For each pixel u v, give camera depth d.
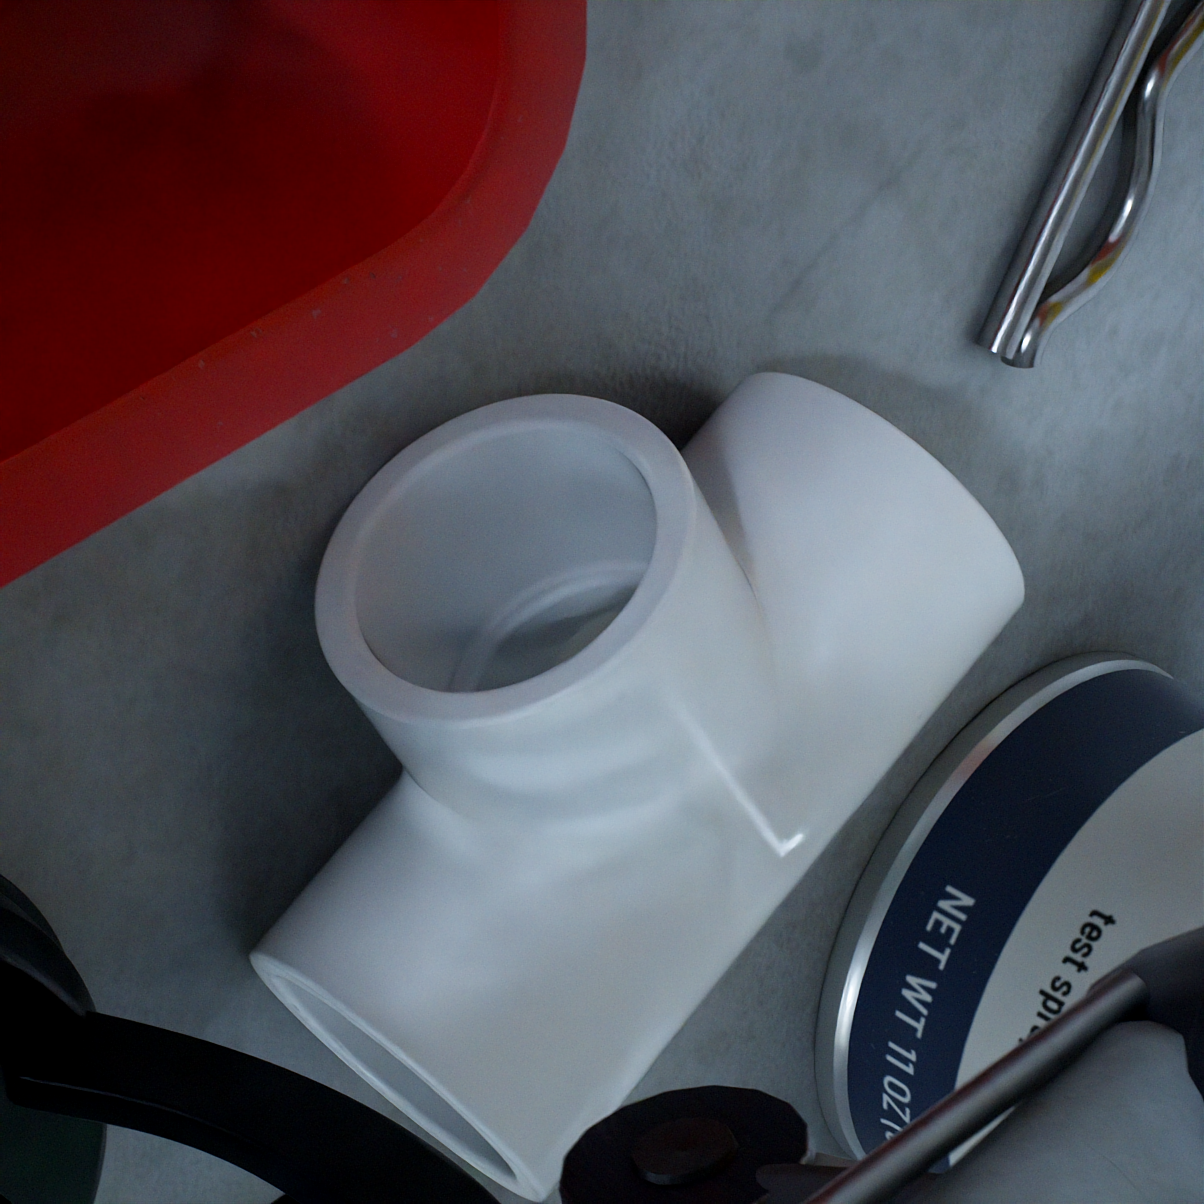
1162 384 0.328
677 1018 0.250
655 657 0.228
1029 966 0.310
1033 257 0.295
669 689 0.230
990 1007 0.312
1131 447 0.328
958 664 0.259
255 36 0.204
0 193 0.196
